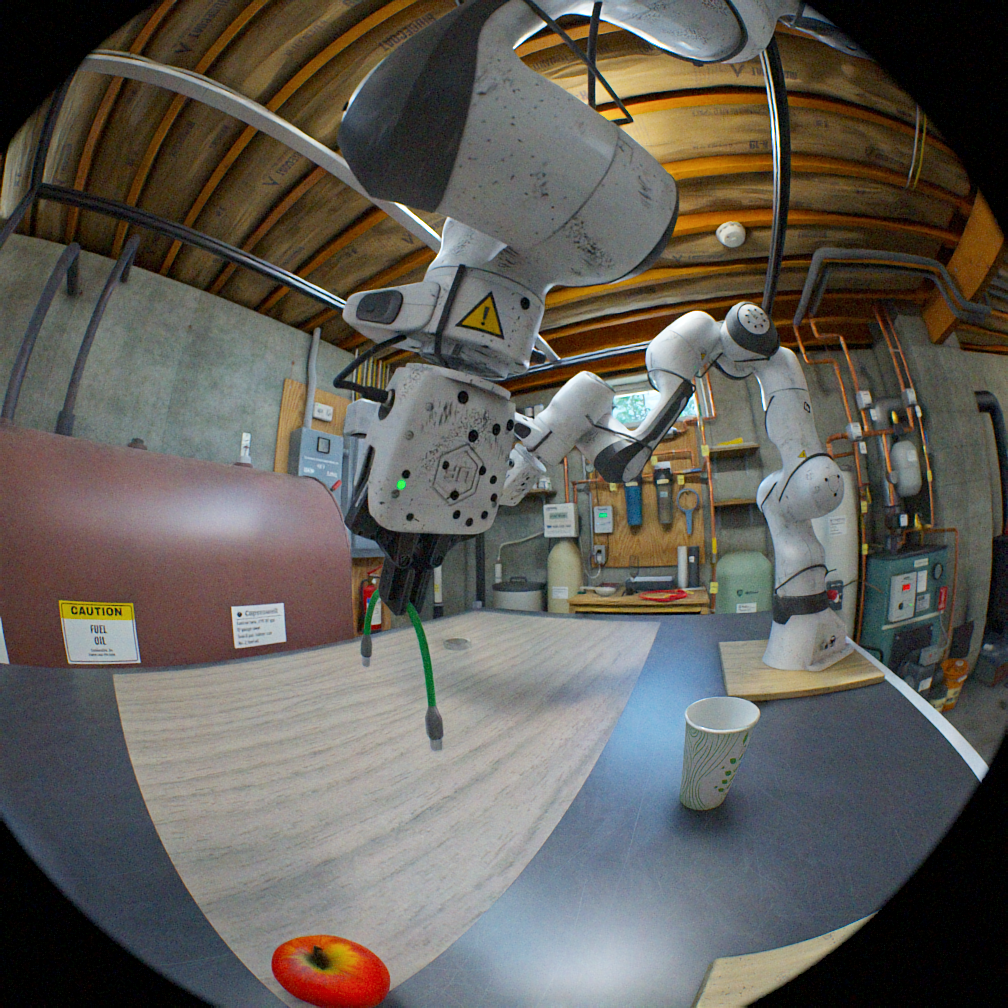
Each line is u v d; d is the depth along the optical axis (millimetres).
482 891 161
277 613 865
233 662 629
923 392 846
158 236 844
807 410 493
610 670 680
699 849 162
